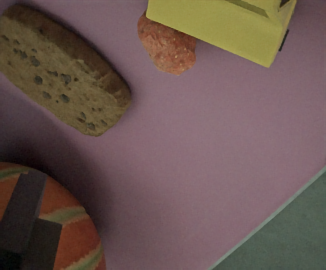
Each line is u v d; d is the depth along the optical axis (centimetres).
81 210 30.8
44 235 13.0
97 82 24.9
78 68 24.6
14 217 11.9
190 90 24.5
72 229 28.8
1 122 32.2
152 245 33.9
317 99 21.9
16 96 29.9
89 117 26.4
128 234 34.2
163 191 29.9
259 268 157.8
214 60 22.9
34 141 32.0
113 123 26.3
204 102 24.6
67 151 31.2
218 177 27.4
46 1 24.5
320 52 20.4
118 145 29.0
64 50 24.4
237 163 26.2
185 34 21.0
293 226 139.8
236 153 25.8
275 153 24.8
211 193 28.4
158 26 20.3
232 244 30.7
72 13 24.3
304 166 24.6
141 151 28.5
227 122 24.8
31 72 25.9
